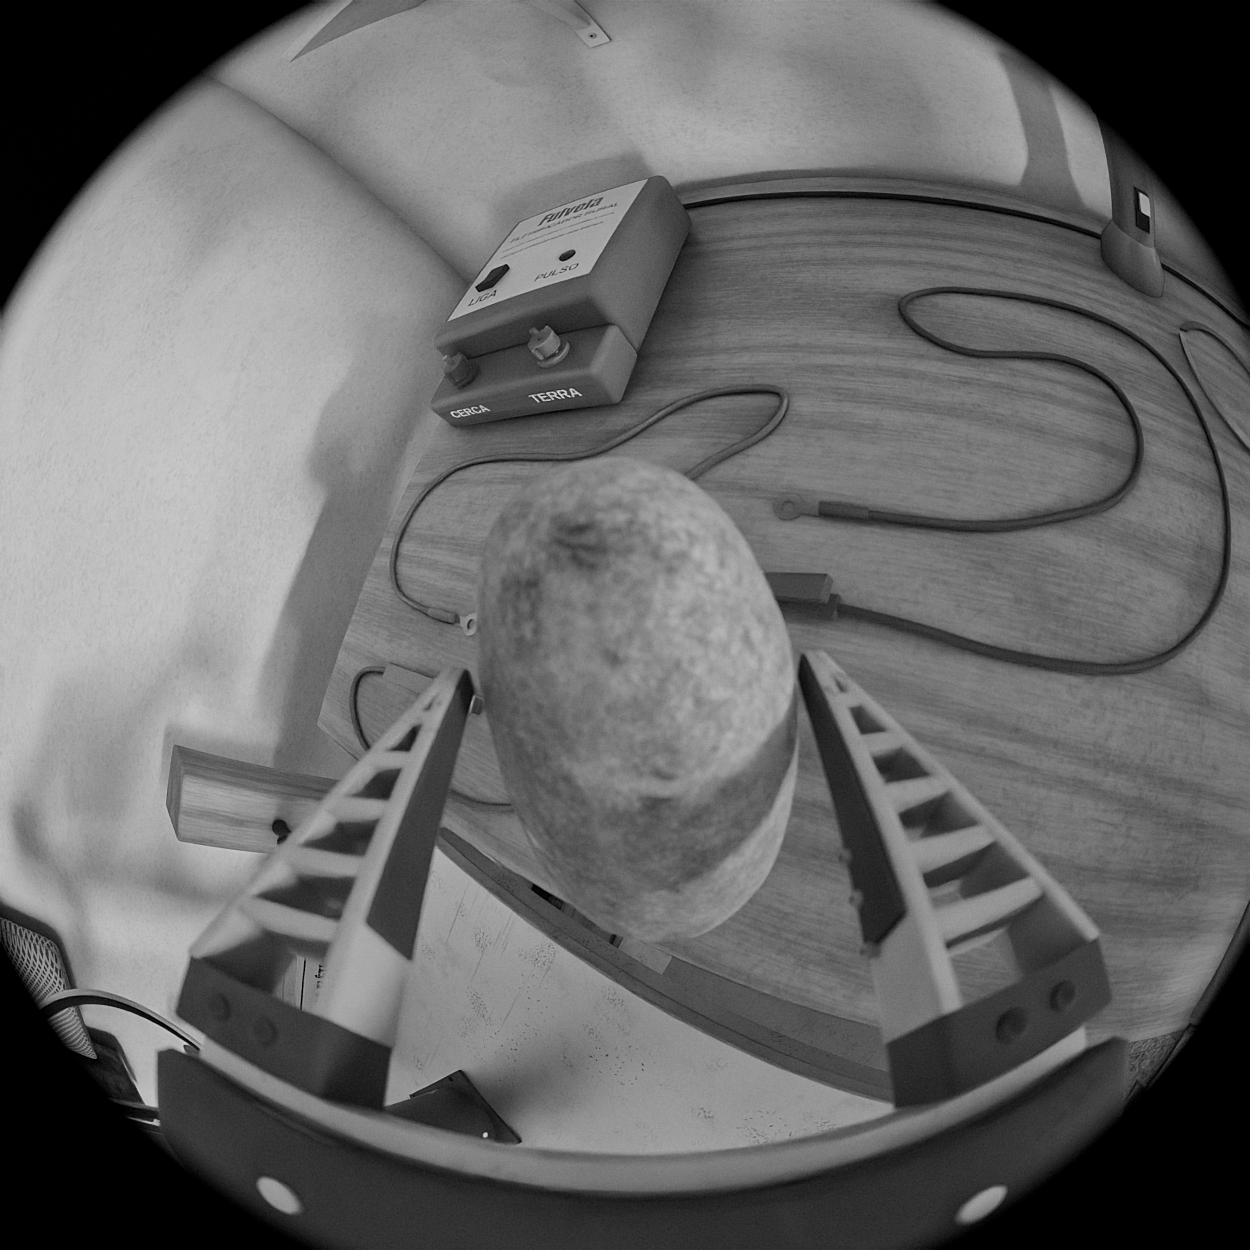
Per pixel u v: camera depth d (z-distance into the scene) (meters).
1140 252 0.109
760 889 0.190
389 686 0.334
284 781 0.417
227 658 0.485
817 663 0.097
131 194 0.140
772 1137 0.163
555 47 0.219
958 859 0.057
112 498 0.315
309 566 0.567
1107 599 0.148
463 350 0.346
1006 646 0.170
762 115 0.272
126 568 0.350
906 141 0.233
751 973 0.177
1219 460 0.104
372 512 0.630
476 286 0.327
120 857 0.335
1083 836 0.128
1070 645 0.155
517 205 0.472
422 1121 0.195
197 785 0.308
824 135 0.270
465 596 0.322
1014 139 0.151
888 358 0.233
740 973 0.179
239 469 0.454
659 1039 0.218
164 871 0.395
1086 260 0.169
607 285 0.270
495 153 0.384
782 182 0.330
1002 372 0.197
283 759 0.567
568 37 0.204
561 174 0.411
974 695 0.173
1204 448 0.115
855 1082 0.169
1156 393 0.138
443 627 0.324
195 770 0.316
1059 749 0.146
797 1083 0.175
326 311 0.481
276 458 0.492
